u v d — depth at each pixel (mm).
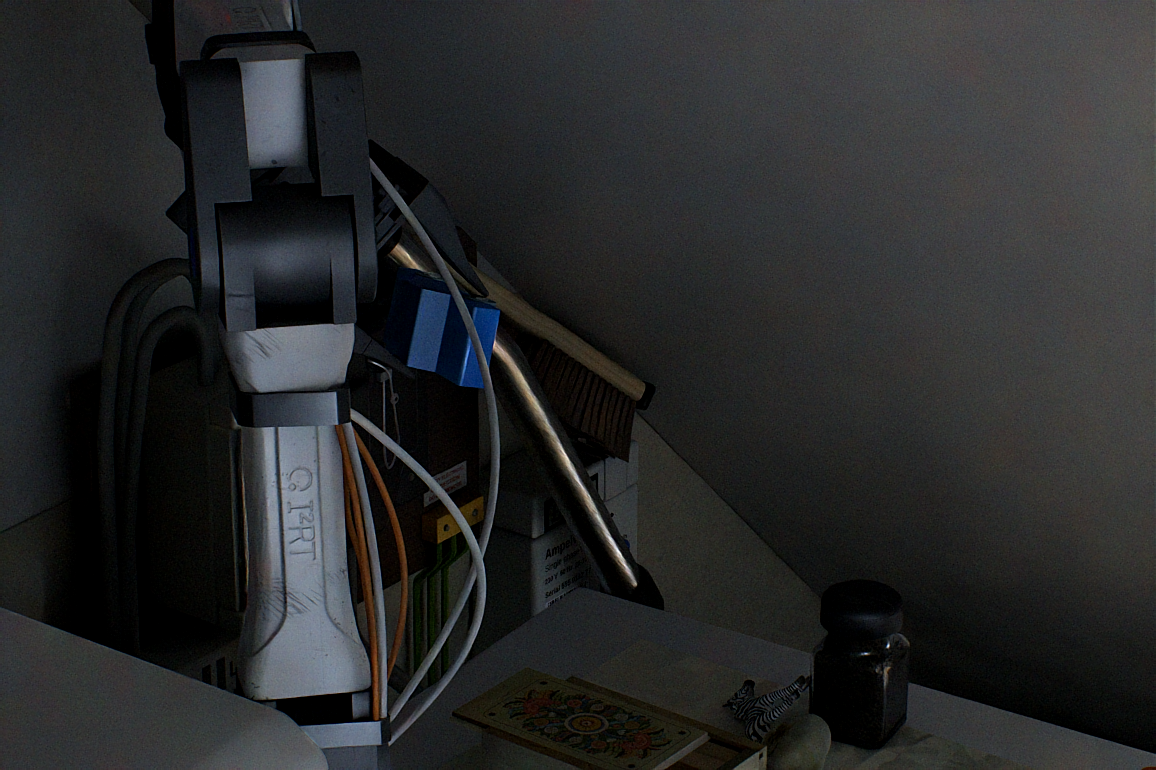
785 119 1937
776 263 2191
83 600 2190
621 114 2057
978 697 3115
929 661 3068
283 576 1701
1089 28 1634
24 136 2069
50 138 2088
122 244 2165
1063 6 1624
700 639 2120
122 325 2123
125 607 2169
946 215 1965
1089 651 2769
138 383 2105
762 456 2660
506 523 2521
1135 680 2790
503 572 2539
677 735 1907
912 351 2235
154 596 2216
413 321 1999
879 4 1722
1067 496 2385
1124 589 2545
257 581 1705
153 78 2152
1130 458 2238
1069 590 2619
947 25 1708
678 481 2779
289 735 1413
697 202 2148
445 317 1997
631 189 2184
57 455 2161
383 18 2090
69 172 2109
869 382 2344
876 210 2011
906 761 1974
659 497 2761
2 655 1468
